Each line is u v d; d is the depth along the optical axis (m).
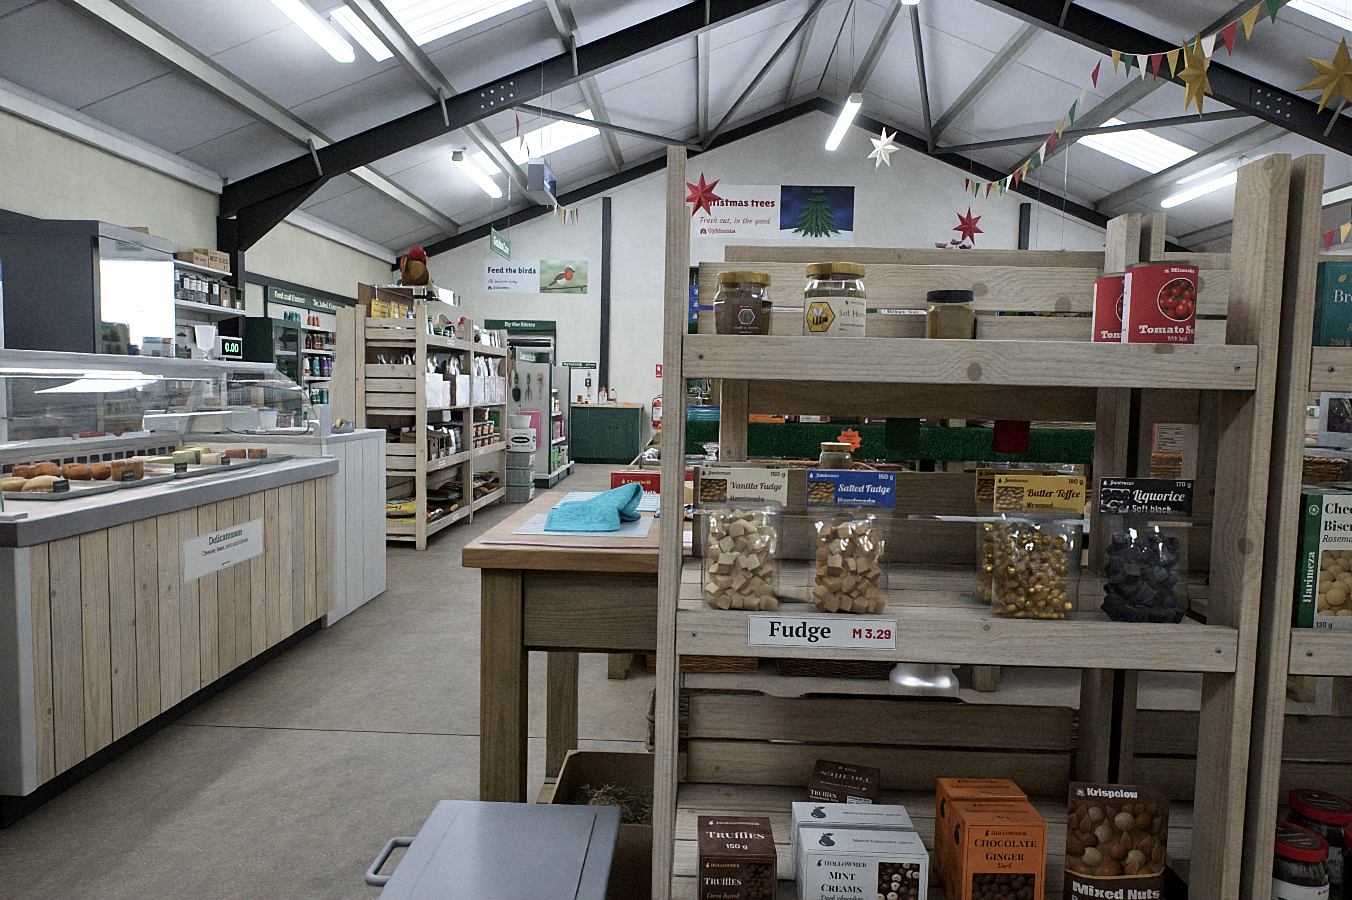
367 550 4.459
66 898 1.894
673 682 0.985
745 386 1.367
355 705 3.051
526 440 8.253
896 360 0.950
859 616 0.978
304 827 2.215
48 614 2.213
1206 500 1.310
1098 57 8.808
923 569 1.302
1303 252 0.926
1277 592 0.953
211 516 2.939
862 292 0.994
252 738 2.754
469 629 4.018
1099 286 1.089
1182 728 1.336
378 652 3.650
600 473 11.200
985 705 1.347
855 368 0.952
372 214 10.986
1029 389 1.353
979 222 12.663
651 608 1.429
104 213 6.742
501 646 1.430
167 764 2.557
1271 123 8.685
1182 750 1.338
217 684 3.123
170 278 6.326
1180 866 1.163
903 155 12.635
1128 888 1.021
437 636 3.897
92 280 5.604
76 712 2.320
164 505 2.659
